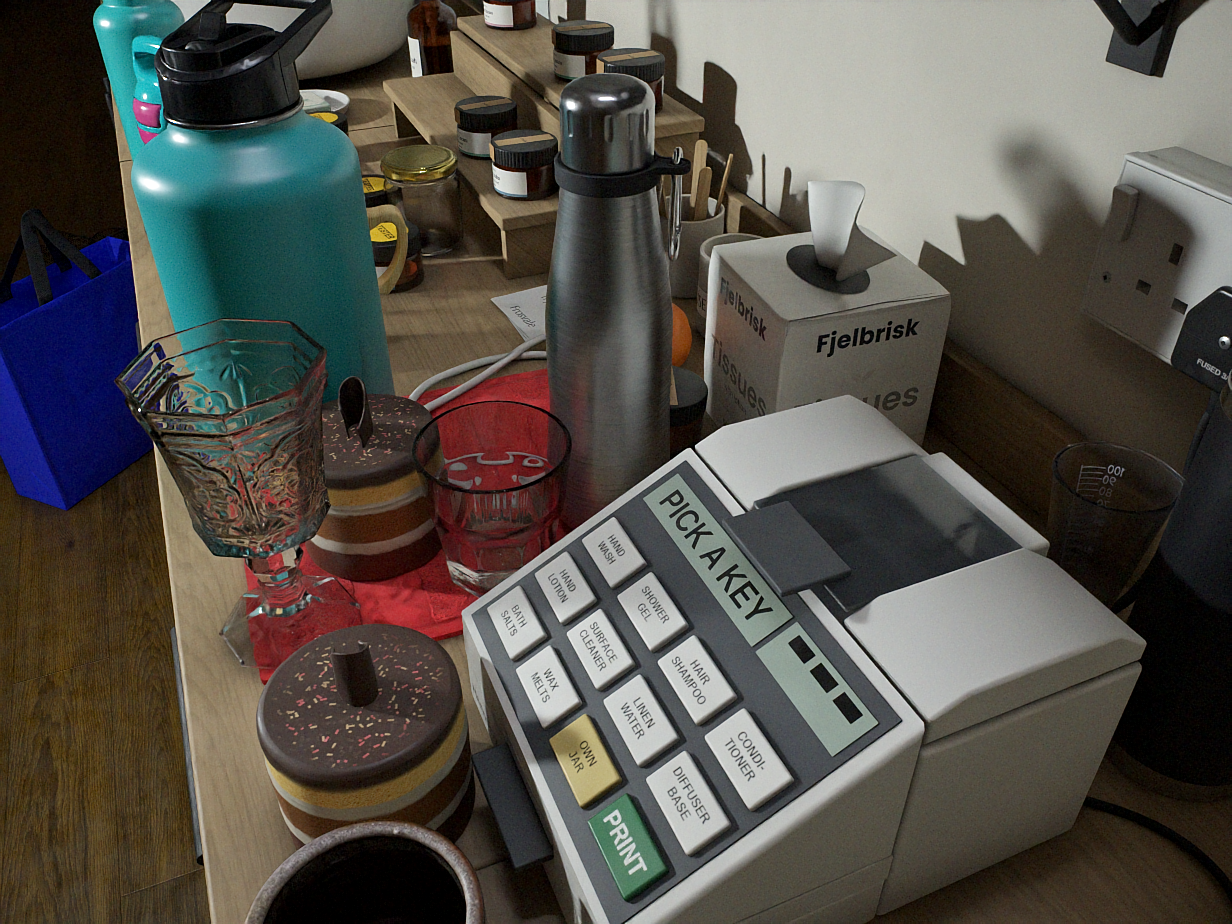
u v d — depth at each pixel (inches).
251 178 20.76
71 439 80.44
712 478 18.30
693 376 27.21
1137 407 22.41
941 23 25.12
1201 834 18.08
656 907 13.90
